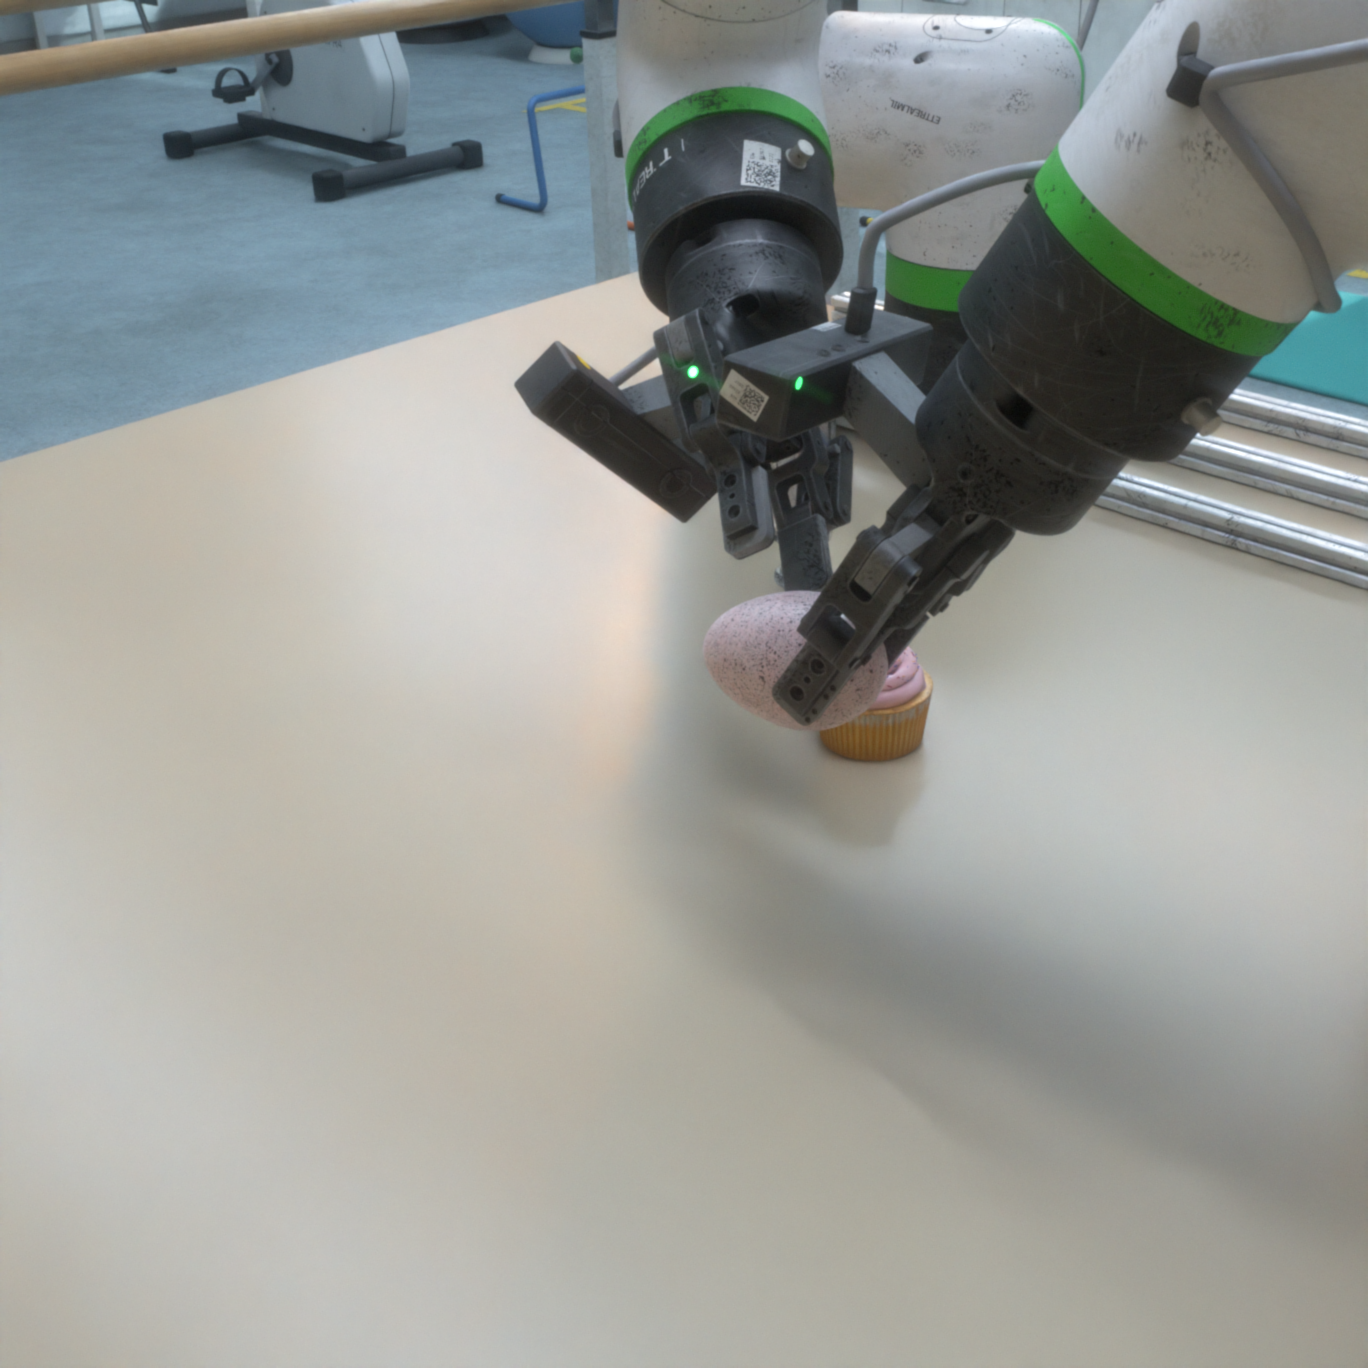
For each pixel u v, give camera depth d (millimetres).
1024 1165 652
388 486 1245
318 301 4112
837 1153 661
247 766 918
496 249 4460
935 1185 645
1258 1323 586
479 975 760
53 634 1058
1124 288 577
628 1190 647
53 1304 609
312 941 785
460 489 1236
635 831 854
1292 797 862
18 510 1227
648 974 757
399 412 1376
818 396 666
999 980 746
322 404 1397
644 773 900
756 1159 659
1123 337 586
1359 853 819
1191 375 595
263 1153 670
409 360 1486
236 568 1132
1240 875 807
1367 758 891
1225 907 786
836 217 846
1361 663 977
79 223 4826
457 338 1534
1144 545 1120
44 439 3373
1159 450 620
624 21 880
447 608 1072
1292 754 896
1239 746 905
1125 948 763
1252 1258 610
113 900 817
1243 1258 610
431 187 5065
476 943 780
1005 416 629
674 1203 641
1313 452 1246
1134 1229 623
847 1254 618
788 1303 599
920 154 1217
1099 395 599
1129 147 566
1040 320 598
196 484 1259
